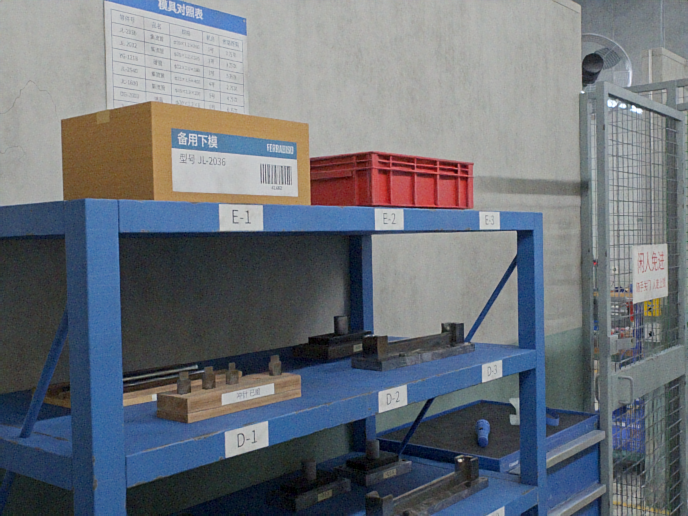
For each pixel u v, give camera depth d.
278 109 2.154
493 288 3.048
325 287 2.302
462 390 2.876
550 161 3.423
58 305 1.658
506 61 3.124
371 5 2.466
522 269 2.019
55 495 1.653
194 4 1.927
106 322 1.053
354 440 2.389
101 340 1.047
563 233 3.523
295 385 1.447
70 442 1.155
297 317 2.212
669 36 9.814
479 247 2.967
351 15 2.391
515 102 3.181
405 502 1.793
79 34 1.694
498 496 1.938
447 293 2.799
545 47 3.385
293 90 2.199
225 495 1.992
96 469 1.042
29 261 1.609
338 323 2.021
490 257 3.030
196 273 1.938
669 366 3.168
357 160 1.680
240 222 1.235
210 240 1.972
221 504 1.924
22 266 1.597
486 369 1.813
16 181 1.587
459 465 2.010
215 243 1.984
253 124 1.407
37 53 1.621
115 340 1.063
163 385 1.469
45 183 1.635
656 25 9.908
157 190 1.249
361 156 1.674
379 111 2.498
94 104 1.722
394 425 2.560
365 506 1.739
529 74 3.273
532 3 3.293
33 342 1.615
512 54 3.162
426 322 2.699
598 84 2.610
